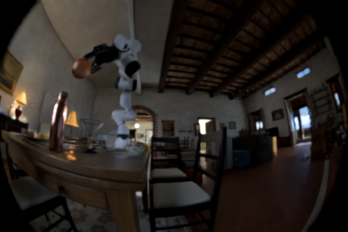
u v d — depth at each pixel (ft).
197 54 11.271
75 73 0.793
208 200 1.683
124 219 0.682
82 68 0.819
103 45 0.927
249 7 3.361
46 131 5.646
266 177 4.112
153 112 18.390
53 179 0.632
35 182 0.656
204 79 16.787
